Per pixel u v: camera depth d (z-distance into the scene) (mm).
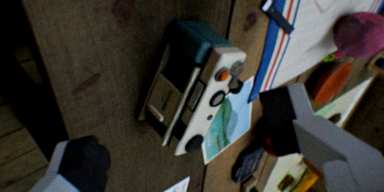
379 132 2049
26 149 1373
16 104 1216
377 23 522
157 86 344
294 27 481
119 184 442
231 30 392
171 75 338
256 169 735
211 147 554
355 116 2124
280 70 540
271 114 110
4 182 1411
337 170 89
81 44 273
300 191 1120
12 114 1231
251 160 676
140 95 358
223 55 291
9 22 556
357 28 528
